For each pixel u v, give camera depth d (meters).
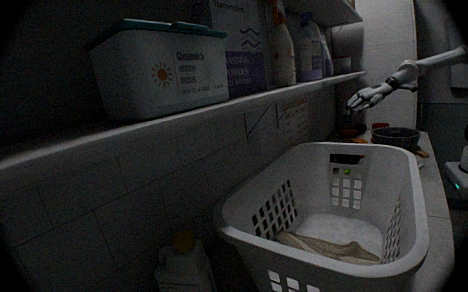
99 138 0.194
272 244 0.313
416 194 0.362
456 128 1.674
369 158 0.640
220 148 0.683
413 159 0.497
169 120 0.253
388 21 1.340
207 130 0.635
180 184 0.569
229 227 0.366
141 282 0.488
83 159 0.184
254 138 0.830
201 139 0.618
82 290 0.384
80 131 0.278
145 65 0.251
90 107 0.398
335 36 1.579
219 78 0.361
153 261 0.513
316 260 0.271
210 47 0.338
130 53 0.239
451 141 1.726
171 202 0.549
